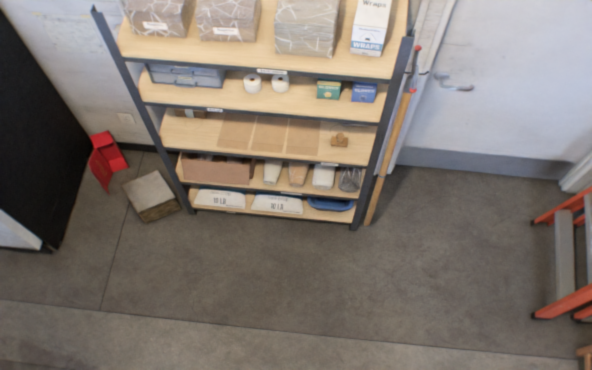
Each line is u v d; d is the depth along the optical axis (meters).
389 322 3.183
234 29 1.897
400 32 1.987
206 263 3.318
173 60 1.960
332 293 3.249
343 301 3.231
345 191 2.912
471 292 3.251
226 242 3.369
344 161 2.562
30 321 3.178
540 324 3.177
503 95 2.742
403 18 2.012
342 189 2.892
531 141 3.121
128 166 3.546
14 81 2.560
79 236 3.382
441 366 3.087
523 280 3.279
